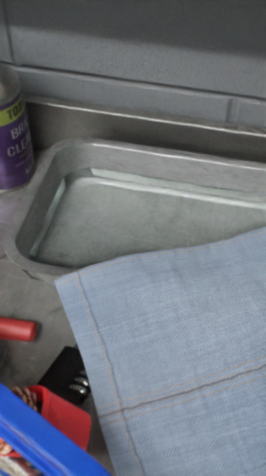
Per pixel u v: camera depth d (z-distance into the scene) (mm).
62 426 656
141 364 710
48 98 850
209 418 673
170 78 797
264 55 747
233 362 679
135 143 870
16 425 588
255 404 671
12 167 841
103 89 830
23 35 788
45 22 767
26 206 787
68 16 755
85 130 869
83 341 732
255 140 826
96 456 697
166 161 833
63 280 736
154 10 728
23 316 781
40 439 582
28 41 794
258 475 660
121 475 680
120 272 734
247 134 821
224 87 792
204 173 835
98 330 730
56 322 777
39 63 817
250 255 755
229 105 813
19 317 780
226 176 832
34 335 755
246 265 746
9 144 810
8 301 791
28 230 788
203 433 672
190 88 803
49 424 591
